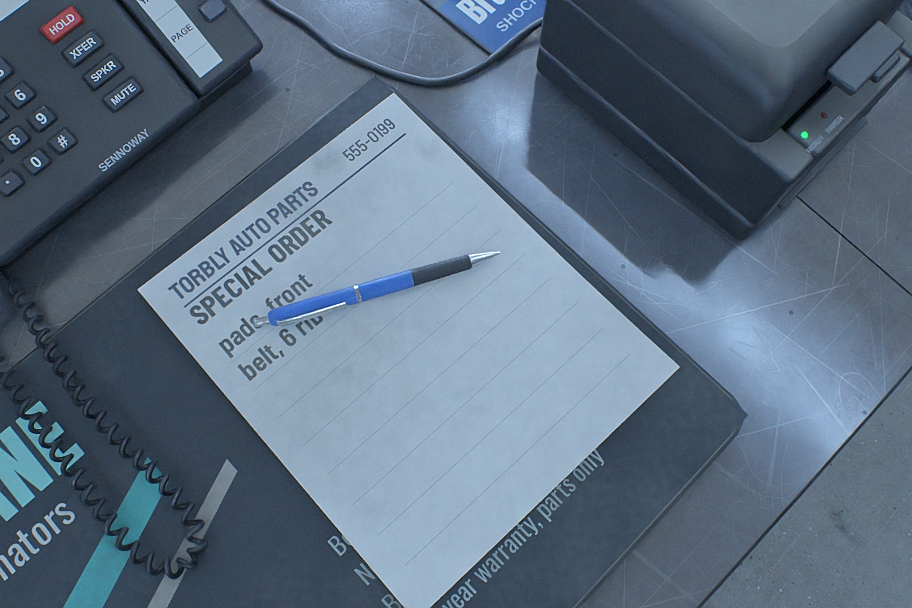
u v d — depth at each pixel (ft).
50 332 1.481
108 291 1.496
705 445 1.419
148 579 1.336
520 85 1.662
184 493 1.381
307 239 1.516
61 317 1.491
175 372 1.448
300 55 1.678
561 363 1.443
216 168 1.592
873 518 4.597
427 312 1.471
